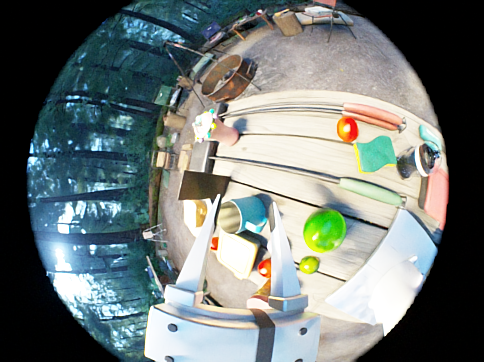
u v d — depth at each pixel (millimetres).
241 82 1202
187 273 65
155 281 1838
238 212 366
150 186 3215
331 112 196
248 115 372
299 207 266
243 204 266
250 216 263
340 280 164
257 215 285
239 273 306
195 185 320
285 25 556
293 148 279
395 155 98
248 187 365
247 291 1176
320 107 223
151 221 3570
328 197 221
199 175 314
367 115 127
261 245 334
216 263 1553
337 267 180
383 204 125
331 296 155
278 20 496
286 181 290
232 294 1331
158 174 3224
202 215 482
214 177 356
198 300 56
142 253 4493
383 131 114
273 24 860
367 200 157
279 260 83
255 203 298
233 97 1404
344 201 195
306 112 250
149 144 5254
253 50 1225
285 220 286
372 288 80
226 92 1295
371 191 122
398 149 88
